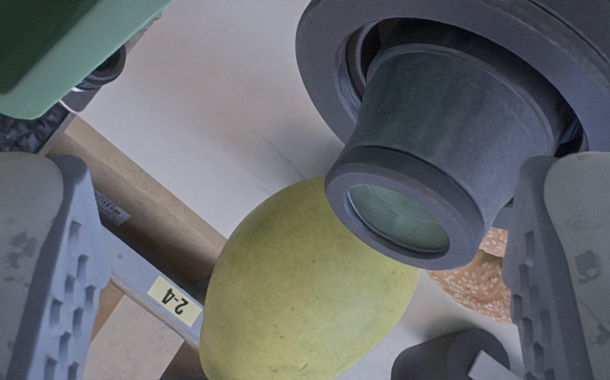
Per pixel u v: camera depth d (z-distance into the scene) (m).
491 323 0.525
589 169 0.096
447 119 0.311
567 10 0.296
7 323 0.087
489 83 0.314
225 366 0.476
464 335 0.526
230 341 0.462
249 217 0.462
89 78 0.389
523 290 0.099
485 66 0.314
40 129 0.392
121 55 0.394
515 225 0.102
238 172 0.531
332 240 0.439
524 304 0.101
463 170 0.307
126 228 1.901
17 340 0.086
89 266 0.100
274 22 0.421
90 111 0.557
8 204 0.094
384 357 0.619
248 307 0.448
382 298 0.452
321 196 0.449
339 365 0.470
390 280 0.451
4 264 0.090
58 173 0.098
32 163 0.098
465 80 0.313
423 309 0.549
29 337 0.086
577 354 0.085
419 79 0.317
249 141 0.502
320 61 0.351
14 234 0.092
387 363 0.623
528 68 0.317
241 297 0.449
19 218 0.093
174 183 0.575
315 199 0.449
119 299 1.699
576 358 0.084
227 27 0.439
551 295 0.089
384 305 0.455
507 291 0.446
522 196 0.099
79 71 0.289
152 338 1.712
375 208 0.342
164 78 0.495
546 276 0.091
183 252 1.862
